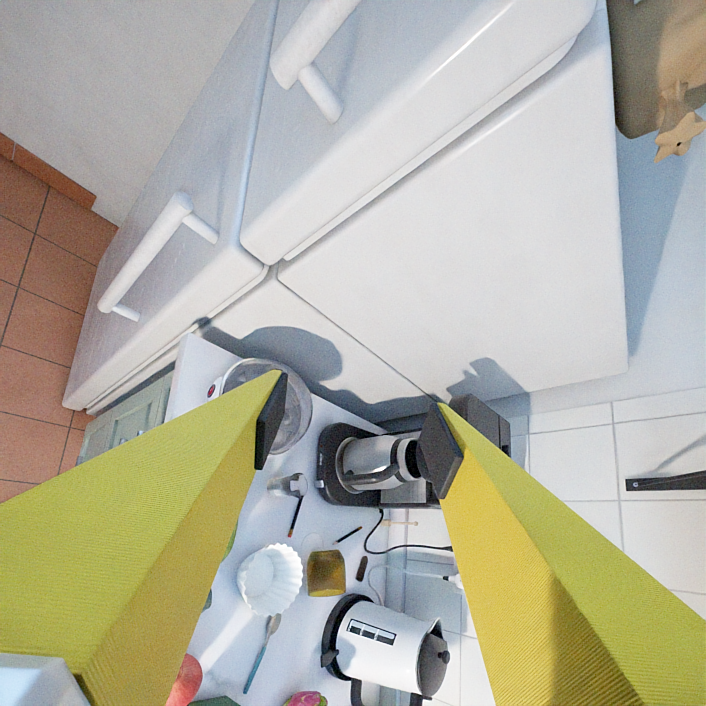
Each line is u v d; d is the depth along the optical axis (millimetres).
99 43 777
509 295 456
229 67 580
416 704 603
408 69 254
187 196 405
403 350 607
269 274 471
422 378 706
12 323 1024
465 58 237
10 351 1016
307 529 694
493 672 55
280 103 402
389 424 1020
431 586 827
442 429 92
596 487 653
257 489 609
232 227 425
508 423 708
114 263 947
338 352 629
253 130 455
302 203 350
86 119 928
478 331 537
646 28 341
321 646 700
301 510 685
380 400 834
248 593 580
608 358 585
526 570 51
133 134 956
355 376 719
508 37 225
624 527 614
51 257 1105
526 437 754
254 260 440
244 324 564
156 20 735
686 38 326
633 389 651
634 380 652
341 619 713
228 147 496
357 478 631
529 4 211
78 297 1154
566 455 696
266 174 387
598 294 443
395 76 263
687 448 581
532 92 256
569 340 543
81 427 1136
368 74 289
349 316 524
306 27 252
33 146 1006
